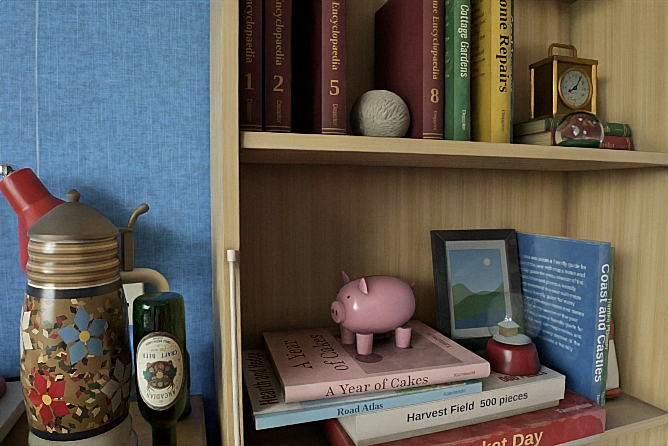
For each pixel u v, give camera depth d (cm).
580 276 69.8
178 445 58.9
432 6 61.6
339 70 58.2
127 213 71.0
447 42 62.8
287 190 76.1
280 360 62.4
